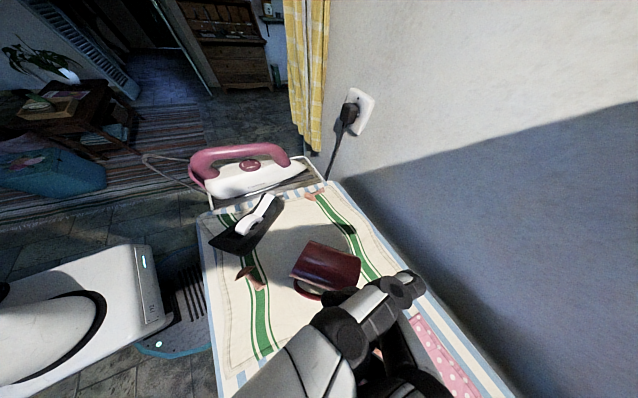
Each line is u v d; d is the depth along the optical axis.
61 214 1.075
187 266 0.747
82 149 1.246
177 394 0.663
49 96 1.185
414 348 0.068
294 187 0.395
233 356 0.196
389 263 0.281
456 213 0.213
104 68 1.768
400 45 0.179
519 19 0.108
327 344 0.056
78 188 1.130
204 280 0.245
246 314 0.221
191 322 0.628
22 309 0.233
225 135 1.787
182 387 0.676
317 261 0.204
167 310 0.614
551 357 0.190
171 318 0.610
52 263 0.905
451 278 0.277
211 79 2.444
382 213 0.381
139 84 2.367
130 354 0.720
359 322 0.068
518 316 0.203
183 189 1.286
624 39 0.084
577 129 0.107
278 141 1.807
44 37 1.620
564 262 0.143
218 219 0.304
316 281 0.199
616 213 0.109
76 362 0.253
